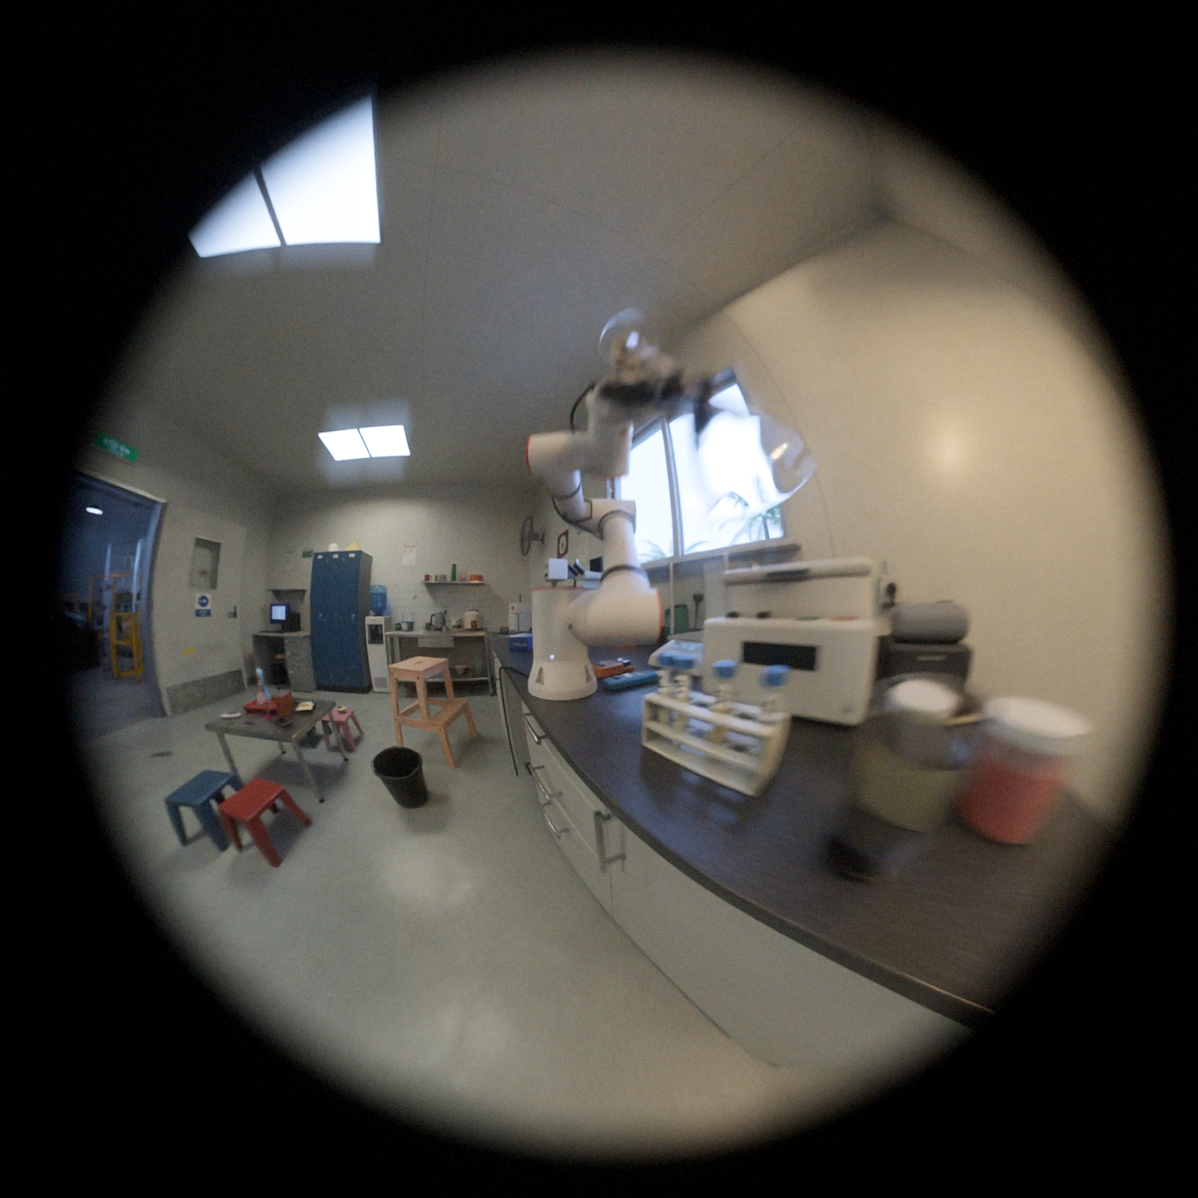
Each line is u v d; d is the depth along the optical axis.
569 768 0.387
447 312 0.397
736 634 0.353
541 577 2.914
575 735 0.295
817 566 0.278
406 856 0.311
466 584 2.934
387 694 1.907
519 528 3.362
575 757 0.240
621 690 0.488
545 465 0.370
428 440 1.636
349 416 0.721
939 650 0.116
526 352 0.966
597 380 1.370
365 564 1.884
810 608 0.291
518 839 0.665
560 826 0.519
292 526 1.049
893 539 0.325
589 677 0.482
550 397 1.525
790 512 0.625
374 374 0.531
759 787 0.149
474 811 0.776
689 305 0.578
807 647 0.249
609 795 0.174
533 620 0.466
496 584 3.181
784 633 0.282
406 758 0.814
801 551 0.610
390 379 0.671
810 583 0.290
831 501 0.491
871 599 0.211
